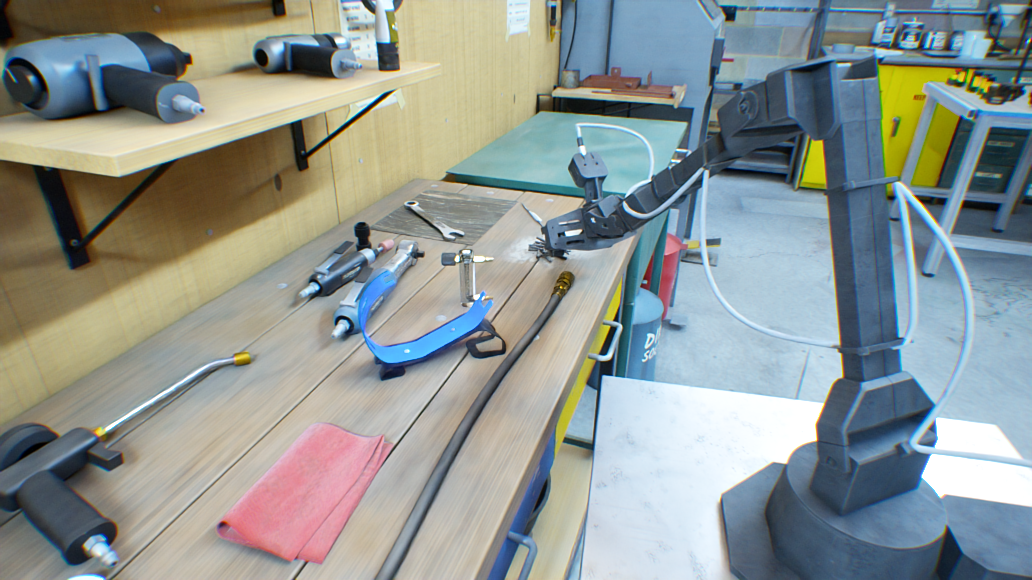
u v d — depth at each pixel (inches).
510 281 37.99
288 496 21.87
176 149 21.09
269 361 30.09
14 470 21.15
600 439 27.39
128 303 30.71
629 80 91.45
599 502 24.12
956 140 146.07
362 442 24.37
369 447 23.87
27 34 24.38
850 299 18.95
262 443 24.85
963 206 153.48
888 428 19.89
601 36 91.76
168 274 32.71
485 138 72.14
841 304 19.30
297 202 41.77
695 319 103.12
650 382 31.22
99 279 29.02
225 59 33.92
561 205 50.48
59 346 27.73
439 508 21.86
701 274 118.57
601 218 32.43
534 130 75.59
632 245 44.29
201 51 32.34
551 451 34.25
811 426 28.22
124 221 29.75
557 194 57.13
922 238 135.13
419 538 20.70
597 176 34.45
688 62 89.03
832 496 19.68
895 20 148.55
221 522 20.58
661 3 86.96
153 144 20.24
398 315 34.18
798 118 18.68
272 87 30.19
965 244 113.10
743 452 26.67
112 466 22.77
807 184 164.34
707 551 22.09
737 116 20.67
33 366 26.78
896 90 146.70
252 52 35.70
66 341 28.00
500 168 60.82
